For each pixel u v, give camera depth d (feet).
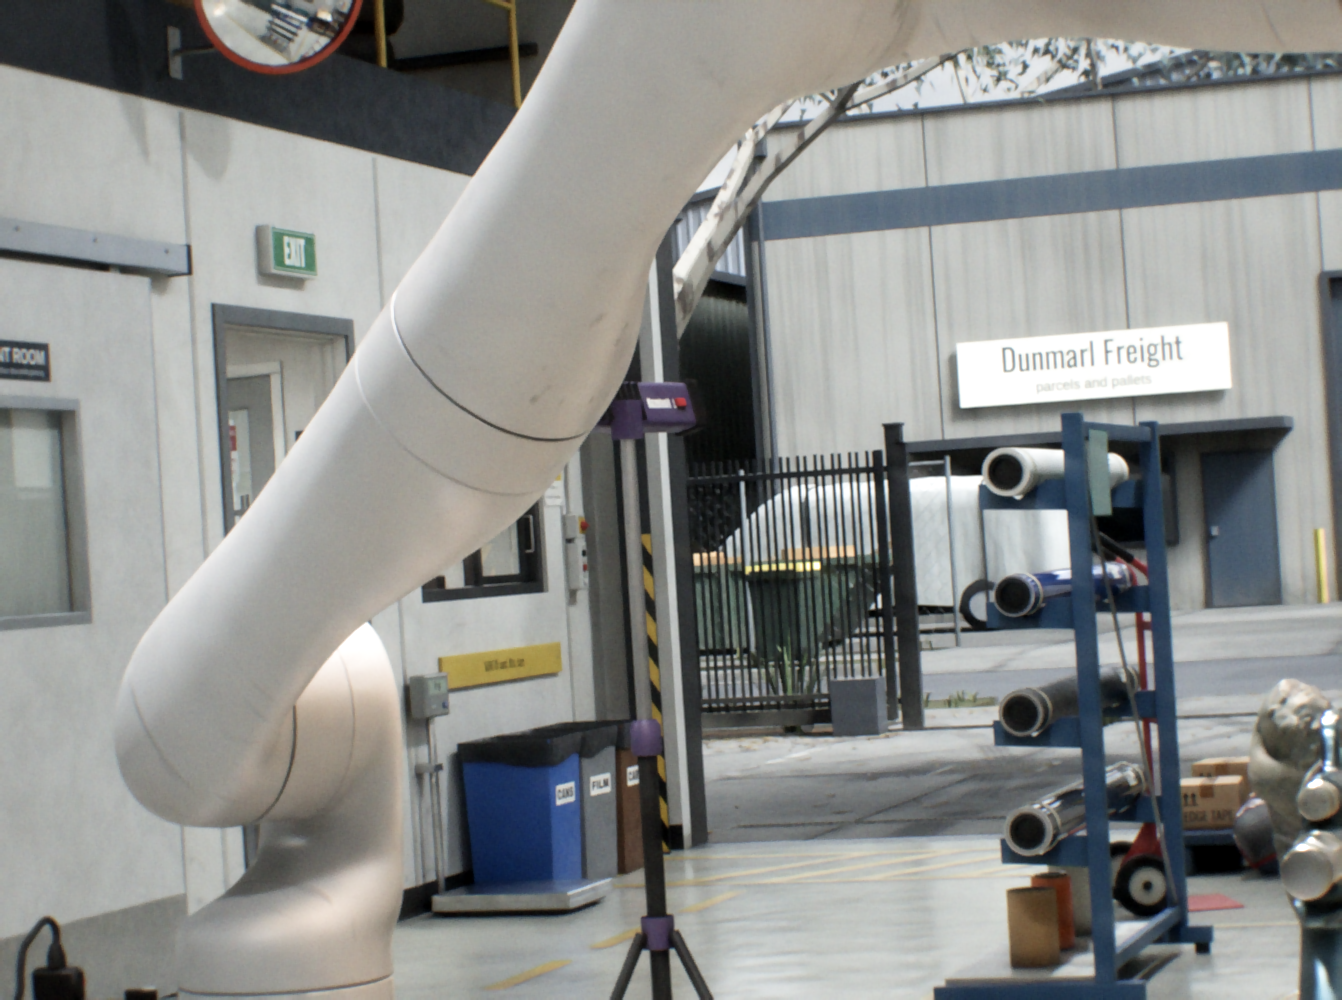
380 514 4.024
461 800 38.806
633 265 3.761
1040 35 3.632
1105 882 26.369
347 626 4.133
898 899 35.901
